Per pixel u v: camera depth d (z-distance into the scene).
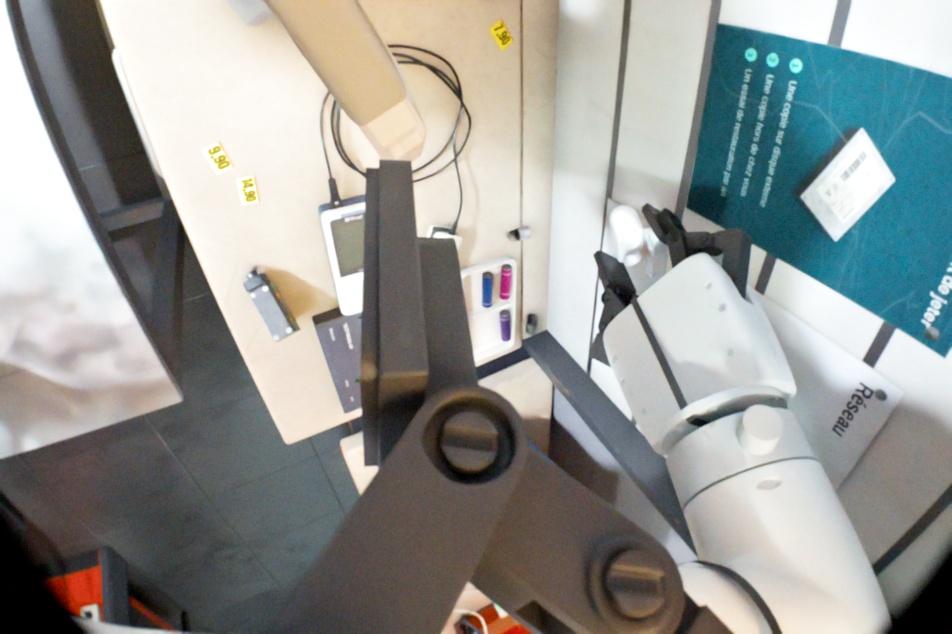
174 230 0.904
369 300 0.057
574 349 0.662
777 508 0.198
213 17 0.343
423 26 0.422
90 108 1.017
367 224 0.065
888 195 0.254
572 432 0.822
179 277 0.804
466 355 0.061
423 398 0.053
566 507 0.050
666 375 0.276
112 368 0.538
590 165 0.507
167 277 0.776
